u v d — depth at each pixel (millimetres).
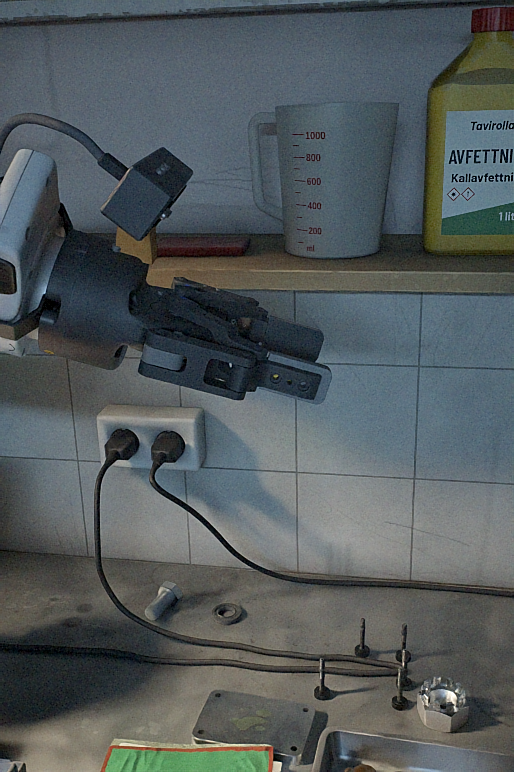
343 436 1076
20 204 425
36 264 472
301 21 920
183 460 1080
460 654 984
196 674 965
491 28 780
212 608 1084
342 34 917
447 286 788
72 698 933
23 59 989
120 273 477
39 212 438
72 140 1011
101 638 1032
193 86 964
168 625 1053
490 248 839
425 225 850
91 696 935
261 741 848
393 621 1047
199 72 958
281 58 937
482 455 1051
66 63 981
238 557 1091
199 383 454
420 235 962
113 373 1105
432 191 831
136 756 842
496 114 796
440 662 972
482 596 1091
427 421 1049
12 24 978
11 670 981
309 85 941
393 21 904
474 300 988
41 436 1158
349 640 1014
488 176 816
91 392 1121
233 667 974
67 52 977
